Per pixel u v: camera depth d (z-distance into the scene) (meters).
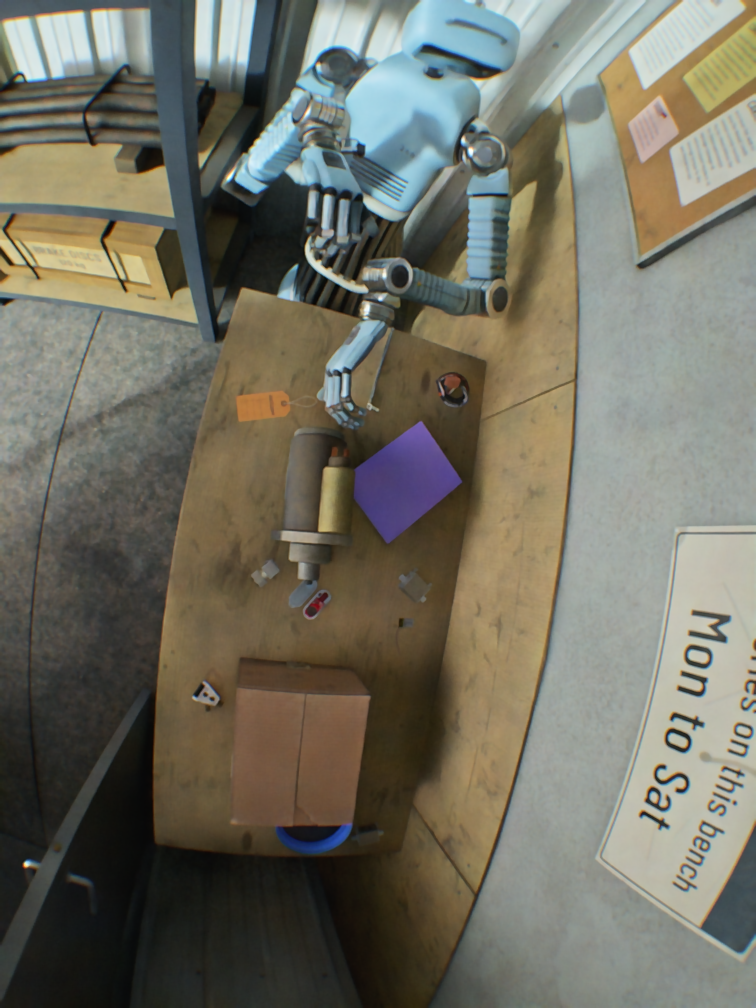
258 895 1.207
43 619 1.304
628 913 0.296
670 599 0.422
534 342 0.807
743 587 0.333
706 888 0.229
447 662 0.891
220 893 1.167
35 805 1.156
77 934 0.419
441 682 0.893
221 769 0.731
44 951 0.268
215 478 0.779
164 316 1.403
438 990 0.502
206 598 0.758
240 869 1.353
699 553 0.397
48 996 0.208
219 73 0.833
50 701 1.273
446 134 0.623
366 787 0.828
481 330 1.066
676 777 0.334
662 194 0.475
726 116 0.323
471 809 0.654
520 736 0.600
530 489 0.741
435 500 0.916
